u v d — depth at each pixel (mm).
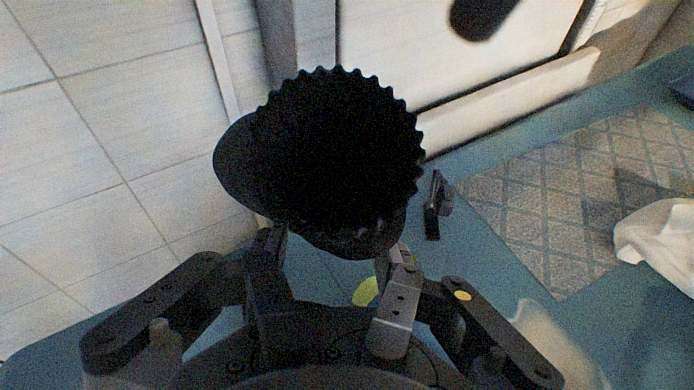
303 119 133
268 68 618
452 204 570
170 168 667
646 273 634
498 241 663
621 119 883
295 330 102
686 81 893
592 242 667
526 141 827
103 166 597
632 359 546
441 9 589
